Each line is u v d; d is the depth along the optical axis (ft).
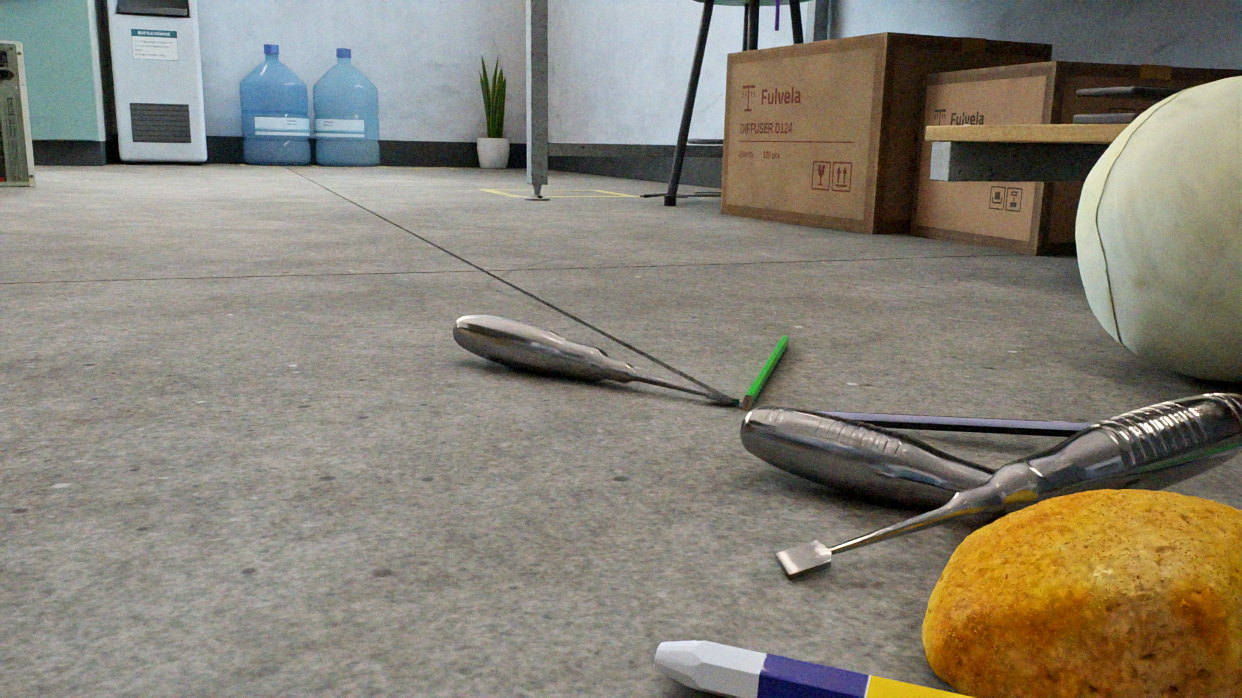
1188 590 0.735
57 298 2.714
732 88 6.251
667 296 2.975
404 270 3.431
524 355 1.912
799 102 5.635
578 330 2.413
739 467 1.413
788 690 0.790
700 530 1.181
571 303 2.812
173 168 12.049
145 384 1.818
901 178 5.162
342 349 2.145
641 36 11.833
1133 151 1.865
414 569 1.062
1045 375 2.027
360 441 1.503
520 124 15.788
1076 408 1.775
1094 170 1.998
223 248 3.952
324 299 2.790
